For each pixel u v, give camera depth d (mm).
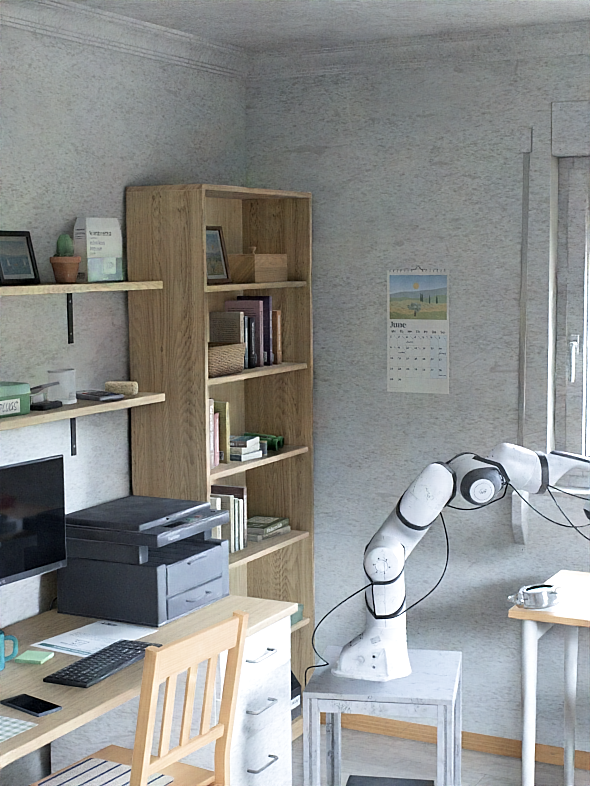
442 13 4112
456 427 4709
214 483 4816
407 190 4707
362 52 4679
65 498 4083
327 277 4886
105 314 4230
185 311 4197
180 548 4000
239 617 3314
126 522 3788
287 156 4913
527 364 4566
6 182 3777
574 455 3677
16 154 3811
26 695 3169
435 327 4704
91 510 3972
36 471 3657
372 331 4824
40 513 3679
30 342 3902
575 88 4396
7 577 3579
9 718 3034
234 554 4550
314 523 5013
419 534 3648
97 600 3839
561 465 3656
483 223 4589
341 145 4808
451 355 4691
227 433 4487
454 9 4047
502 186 4544
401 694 3532
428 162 4660
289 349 4878
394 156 4717
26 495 3627
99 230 3975
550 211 4481
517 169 4514
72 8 3889
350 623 4984
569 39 4354
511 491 4638
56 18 3891
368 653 3673
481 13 4119
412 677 3672
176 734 3750
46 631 3741
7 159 3777
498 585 4695
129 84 4296
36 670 3389
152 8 3985
